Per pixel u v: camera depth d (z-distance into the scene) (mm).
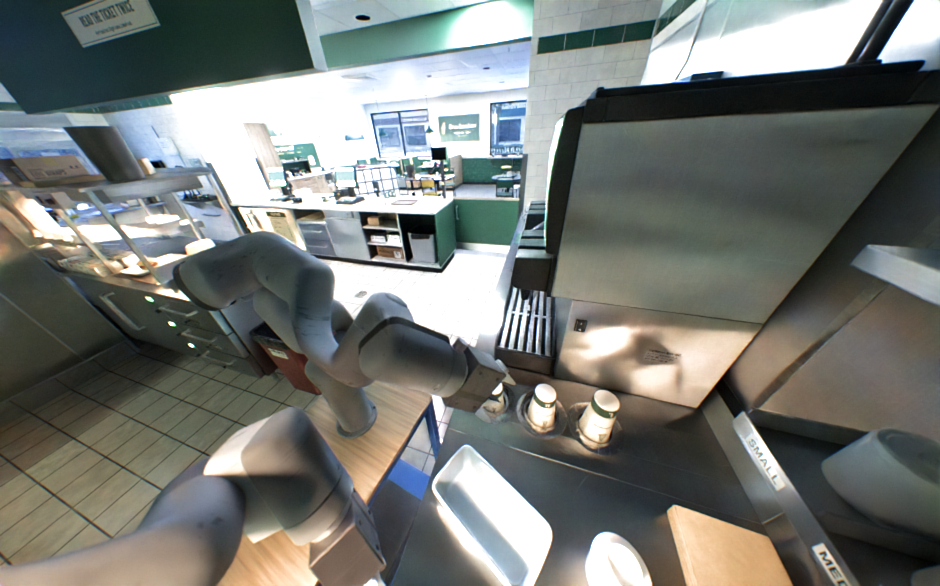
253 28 1319
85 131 1420
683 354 700
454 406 371
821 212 463
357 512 314
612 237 595
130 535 175
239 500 233
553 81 1995
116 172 1556
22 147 3225
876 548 289
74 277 1894
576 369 852
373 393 864
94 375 2179
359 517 311
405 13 2437
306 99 6801
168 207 4464
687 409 785
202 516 198
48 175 1664
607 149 510
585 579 502
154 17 1446
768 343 635
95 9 1532
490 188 8389
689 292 608
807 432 388
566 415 788
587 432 729
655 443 707
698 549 497
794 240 496
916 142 422
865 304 460
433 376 306
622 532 557
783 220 485
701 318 632
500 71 5086
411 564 530
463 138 8468
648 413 781
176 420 1791
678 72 1226
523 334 987
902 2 408
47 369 1966
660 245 573
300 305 361
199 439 1667
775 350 615
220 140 3711
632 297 658
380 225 3426
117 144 1522
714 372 700
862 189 432
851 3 545
